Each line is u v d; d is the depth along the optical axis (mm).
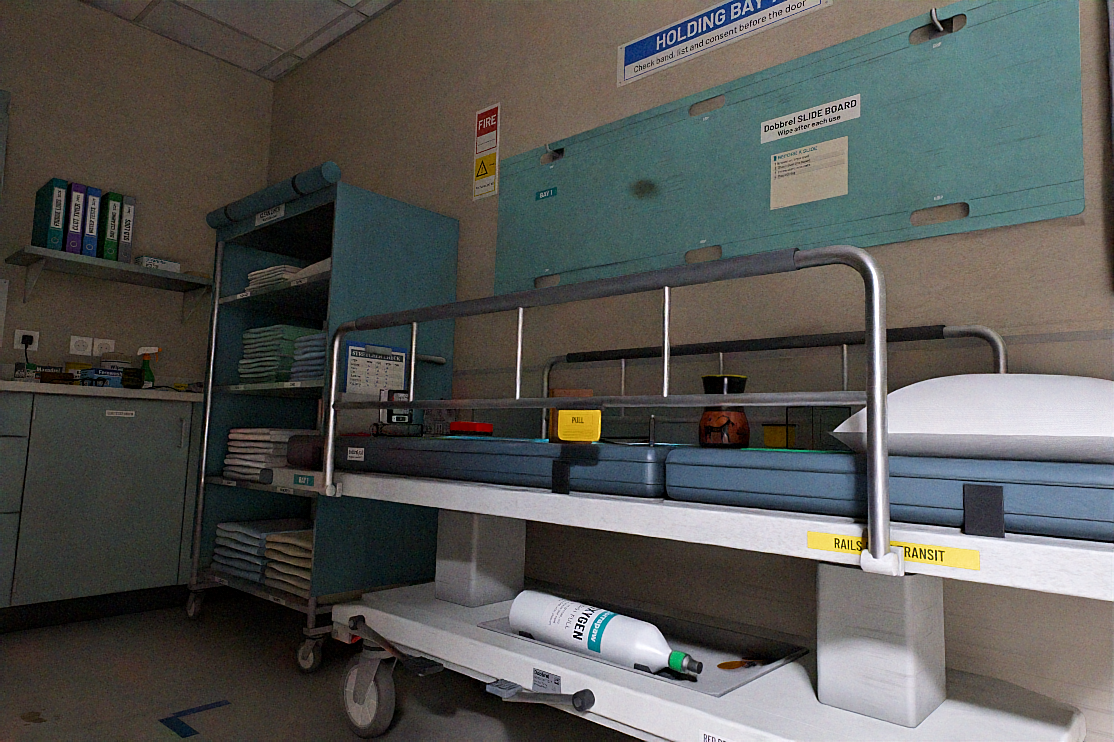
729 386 1540
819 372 1804
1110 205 1450
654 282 1115
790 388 1850
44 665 2265
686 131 2103
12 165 3124
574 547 2276
